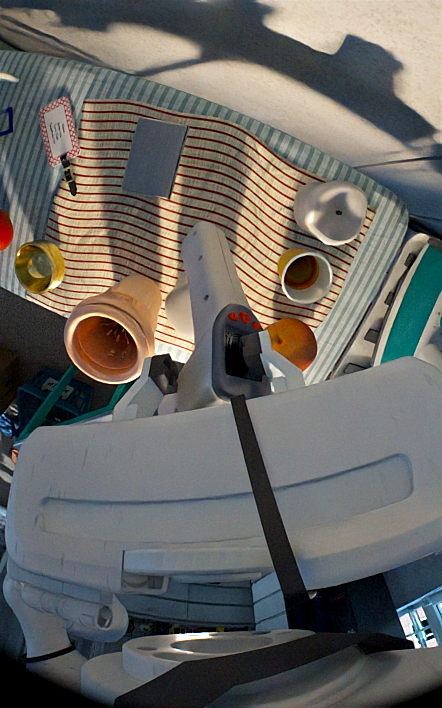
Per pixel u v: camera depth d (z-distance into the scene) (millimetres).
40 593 58
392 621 932
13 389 1359
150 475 92
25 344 1332
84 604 58
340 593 1235
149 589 72
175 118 322
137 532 76
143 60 588
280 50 369
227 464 91
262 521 66
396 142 521
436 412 84
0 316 1269
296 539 65
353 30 252
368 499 72
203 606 1805
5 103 283
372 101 408
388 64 287
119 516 81
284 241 384
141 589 69
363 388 103
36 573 59
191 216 364
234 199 362
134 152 320
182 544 70
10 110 284
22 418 1223
